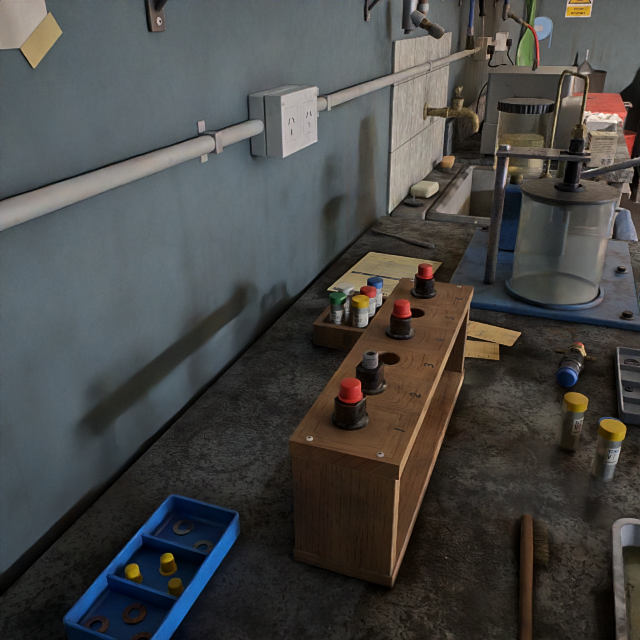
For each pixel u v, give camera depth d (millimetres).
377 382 550
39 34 486
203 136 705
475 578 533
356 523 507
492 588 524
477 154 2209
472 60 2468
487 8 2633
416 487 615
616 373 816
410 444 499
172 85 659
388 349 627
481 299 1020
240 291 878
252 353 889
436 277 1138
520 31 4131
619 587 475
